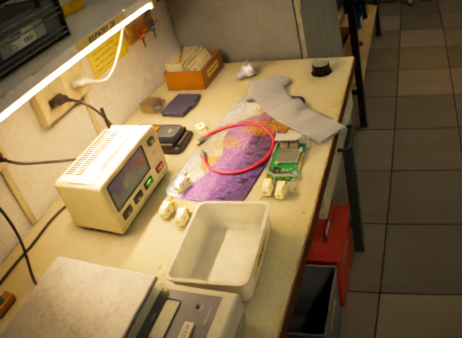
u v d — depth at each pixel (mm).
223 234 765
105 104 1133
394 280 1507
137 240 781
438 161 2045
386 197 1898
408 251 1614
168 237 780
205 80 1294
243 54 1450
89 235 806
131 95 1248
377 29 3437
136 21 1260
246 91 1244
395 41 3317
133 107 1255
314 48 1492
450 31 3323
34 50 654
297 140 960
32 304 553
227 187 882
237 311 558
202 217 770
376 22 3412
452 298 1391
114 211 773
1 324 619
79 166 806
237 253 720
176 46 1505
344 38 2618
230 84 1299
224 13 1394
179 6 1416
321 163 910
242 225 776
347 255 1490
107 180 760
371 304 1435
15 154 831
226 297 566
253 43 1423
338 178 1818
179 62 1290
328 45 1718
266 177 894
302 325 1399
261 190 834
